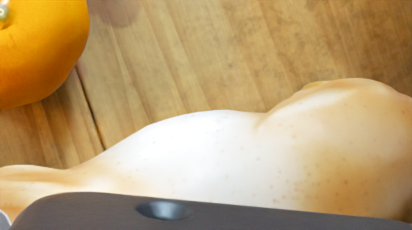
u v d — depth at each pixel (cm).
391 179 26.2
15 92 32.4
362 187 25.7
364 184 25.8
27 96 32.9
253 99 38.1
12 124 36.5
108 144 37.2
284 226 8.9
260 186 25.4
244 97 38.0
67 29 32.1
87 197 9.2
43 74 32.3
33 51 31.6
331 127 25.8
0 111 36.4
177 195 25.4
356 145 25.8
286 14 38.1
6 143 36.5
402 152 26.5
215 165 25.7
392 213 26.4
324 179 25.4
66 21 32.0
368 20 38.7
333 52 38.5
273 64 38.1
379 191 26.0
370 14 38.7
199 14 37.5
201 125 26.6
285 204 25.4
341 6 38.5
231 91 37.9
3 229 21.2
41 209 8.7
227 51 37.8
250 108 38.1
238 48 37.8
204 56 37.6
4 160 36.5
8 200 25.7
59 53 32.2
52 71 32.4
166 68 37.4
